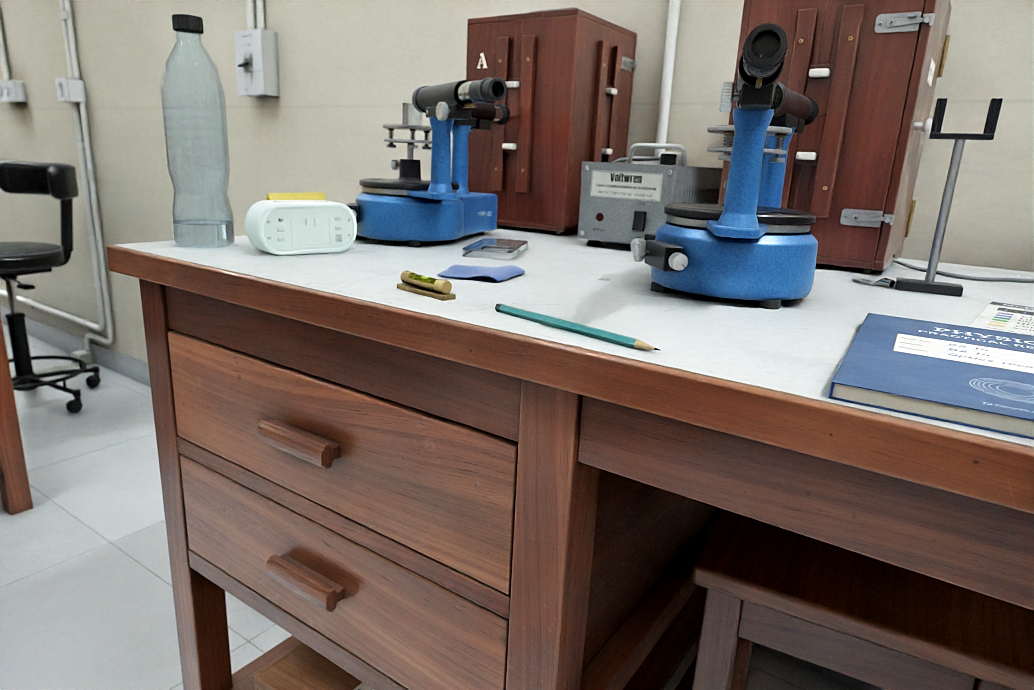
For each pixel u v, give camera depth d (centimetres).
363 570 73.3
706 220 66.4
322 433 72.6
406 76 172.4
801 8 90.6
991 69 104.7
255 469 81.9
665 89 132.5
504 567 60.9
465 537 63.0
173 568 100.2
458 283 71.8
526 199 125.4
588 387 48.6
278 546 82.4
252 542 85.8
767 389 41.7
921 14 83.2
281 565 78.8
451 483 62.7
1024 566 37.9
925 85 90.6
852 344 49.2
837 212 93.0
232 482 85.8
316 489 75.3
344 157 191.3
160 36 231.5
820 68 90.1
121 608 149.2
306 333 71.4
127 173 262.6
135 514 187.2
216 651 104.4
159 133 243.9
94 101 266.2
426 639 69.4
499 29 121.5
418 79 170.3
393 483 67.5
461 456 61.2
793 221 64.9
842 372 42.1
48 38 277.7
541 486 56.2
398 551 69.2
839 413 39.0
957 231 111.4
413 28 168.0
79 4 258.1
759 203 80.6
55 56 277.3
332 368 70.0
